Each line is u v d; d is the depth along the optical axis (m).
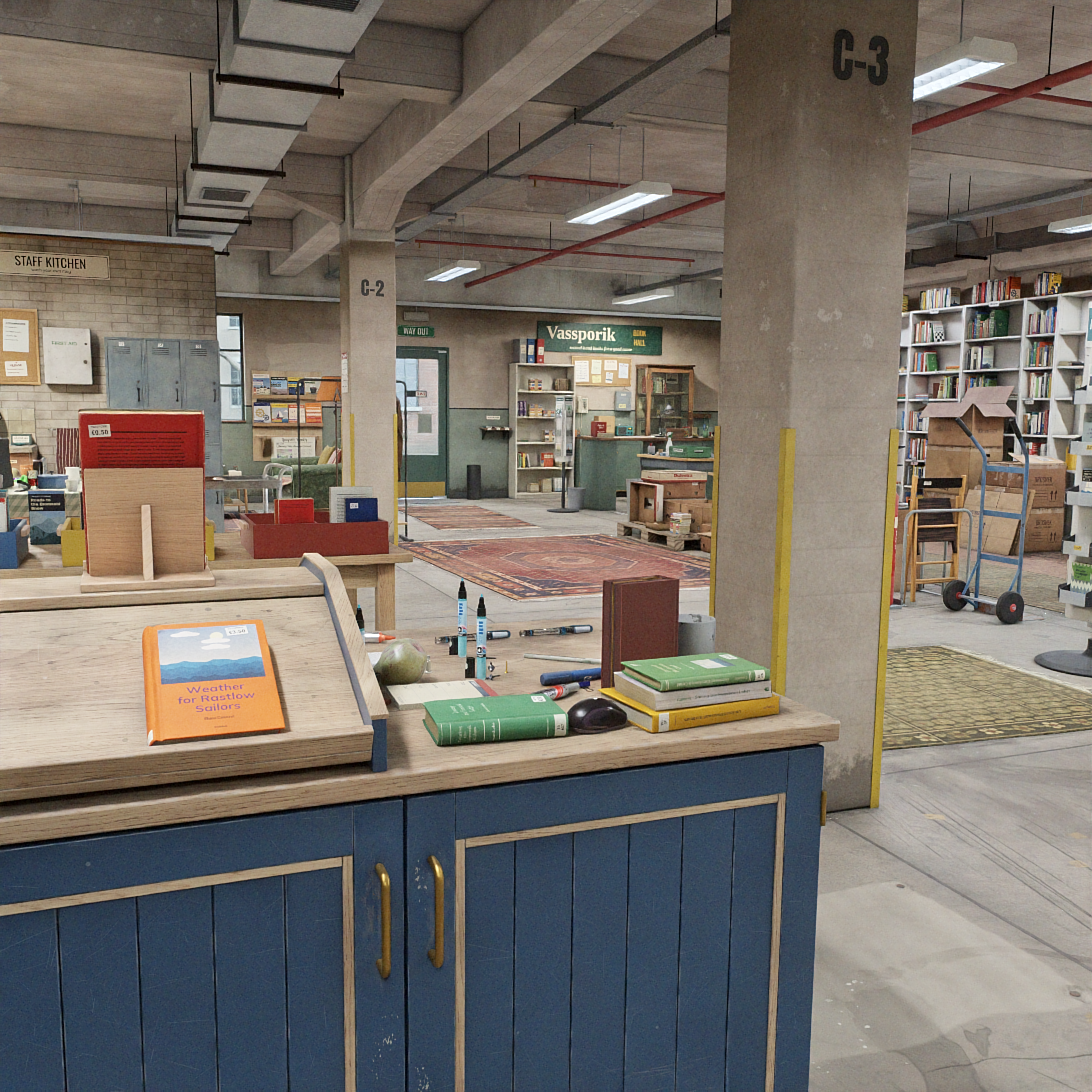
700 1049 1.470
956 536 7.092
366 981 1.269
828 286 3.078
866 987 2.320
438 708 1.404
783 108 3.043
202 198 7.526
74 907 1.139
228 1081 1.226
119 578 1.444
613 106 5.932
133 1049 1.182
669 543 9.633
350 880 1.246
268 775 1.229
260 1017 1.231
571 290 15.250
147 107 7.438
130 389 8.744
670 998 1.440
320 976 1.252
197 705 1.203
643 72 5.432
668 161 8.859
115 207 11.122
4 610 1.354
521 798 1.314
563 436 13.037
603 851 1.373
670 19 5.657
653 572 8.268
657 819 1.393
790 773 1.462
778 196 3.081
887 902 2.726
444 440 14.844
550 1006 1.372
